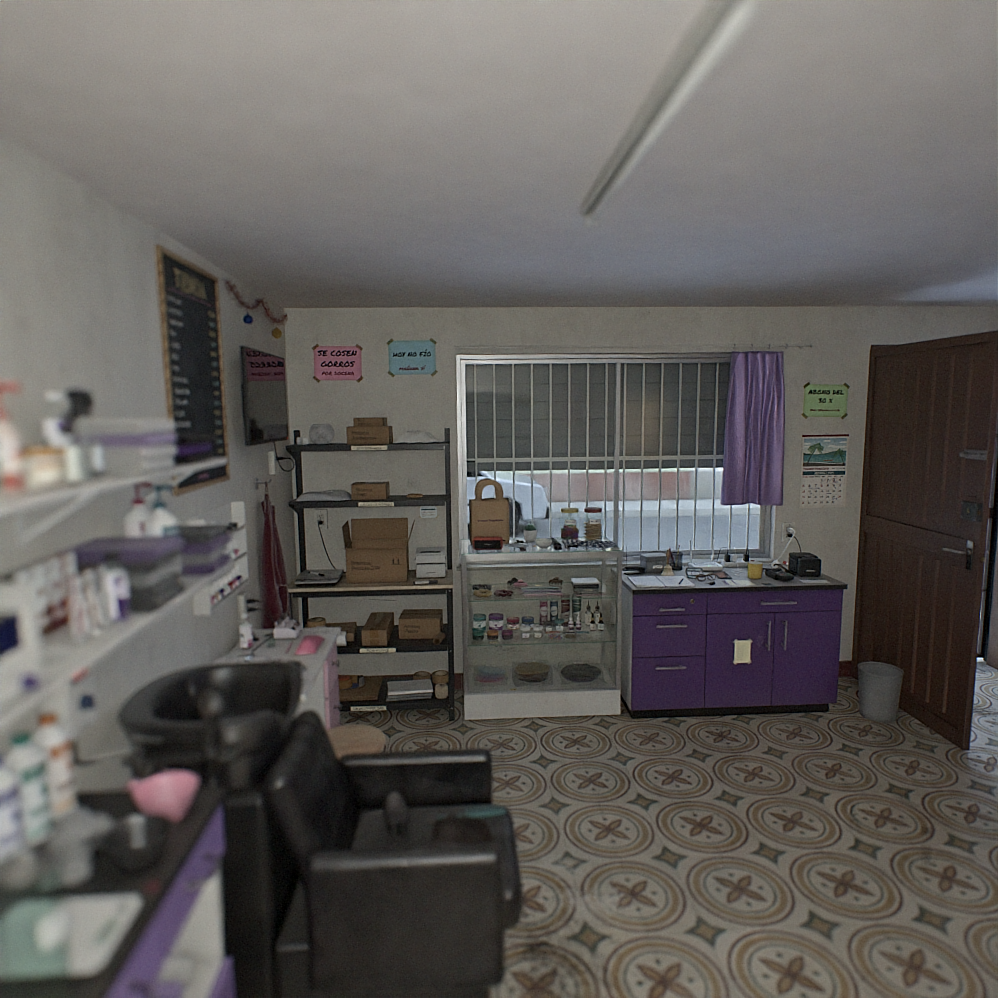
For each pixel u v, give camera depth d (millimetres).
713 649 3952
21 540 1574
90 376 1898
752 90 1360
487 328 4196
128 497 2106
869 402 4350
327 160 1713
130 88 1323
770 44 1189
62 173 1778
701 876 2670
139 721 1867
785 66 1266
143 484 2001
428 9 1074
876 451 4310
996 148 1682
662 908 2501
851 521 4485
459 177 1848
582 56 1222
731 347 4294
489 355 4271
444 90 1346
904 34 1162
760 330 4291
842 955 2278
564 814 3089
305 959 1950
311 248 2629
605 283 3428
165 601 1753
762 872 2689
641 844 2870
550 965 2250
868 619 4426
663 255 2816
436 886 1857
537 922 2440
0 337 1522
